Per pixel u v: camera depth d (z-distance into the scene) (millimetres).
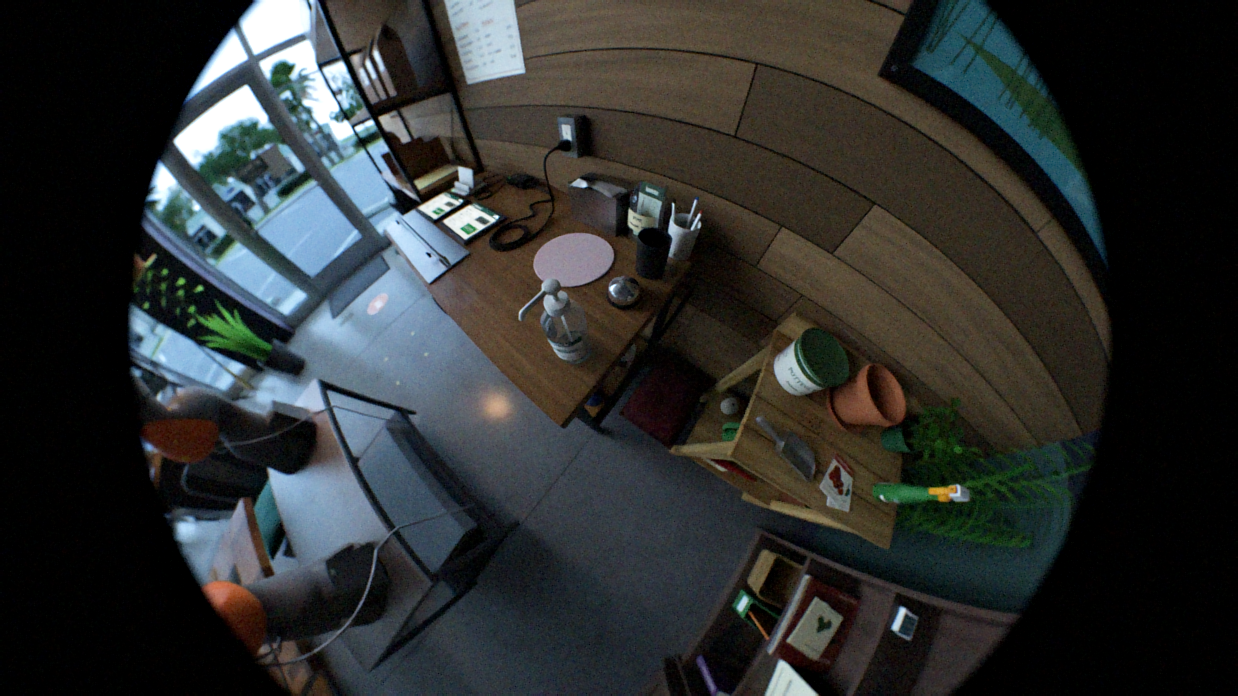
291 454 342
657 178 520
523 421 1155
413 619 518
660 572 792
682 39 250
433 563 550
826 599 395
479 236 607
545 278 512
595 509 946
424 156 874
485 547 564
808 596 413
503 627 594
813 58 177
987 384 226
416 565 329
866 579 300
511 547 815
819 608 379
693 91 319
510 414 1169
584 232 616
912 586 258
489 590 686
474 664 456
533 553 812
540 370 397
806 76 202
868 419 371
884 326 384
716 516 931
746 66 240
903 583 290
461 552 655
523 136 641
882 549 441
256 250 796
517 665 492
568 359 376
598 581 763
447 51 450
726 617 608
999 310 165
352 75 293
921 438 323
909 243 256
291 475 339
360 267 1804
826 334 462
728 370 958
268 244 888
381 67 381
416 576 308
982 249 157
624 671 516
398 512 627
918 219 223
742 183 408
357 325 1409
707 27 217
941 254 220
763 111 282
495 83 504
